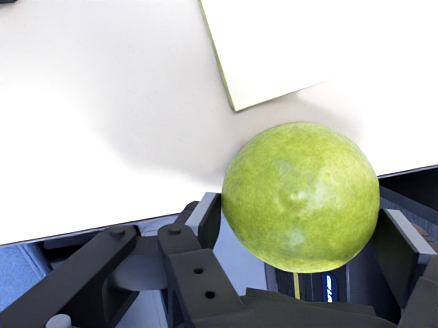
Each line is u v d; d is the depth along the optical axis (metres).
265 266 0.963
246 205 0.118
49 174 0.169
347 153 0.115
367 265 0.479
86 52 0.158
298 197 0.107
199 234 0.111
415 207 0.271
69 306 0.072
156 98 0.167
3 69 0.155
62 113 0.163
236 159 0.134
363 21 0.171
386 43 0.176
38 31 0.153
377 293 0.494
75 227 0.178
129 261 0.099
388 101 0.184
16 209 0.171
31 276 0.481
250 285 1.059
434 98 0.187
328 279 0.546
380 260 0.124
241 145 0.179
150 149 0.173
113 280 0.101
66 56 0.157
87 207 0.176
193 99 0.170
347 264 0.474
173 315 0.083
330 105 0.180
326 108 0.180
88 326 0.080
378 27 0.173
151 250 0.102
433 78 0.184
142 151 0.173
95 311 0.083
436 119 0.190
